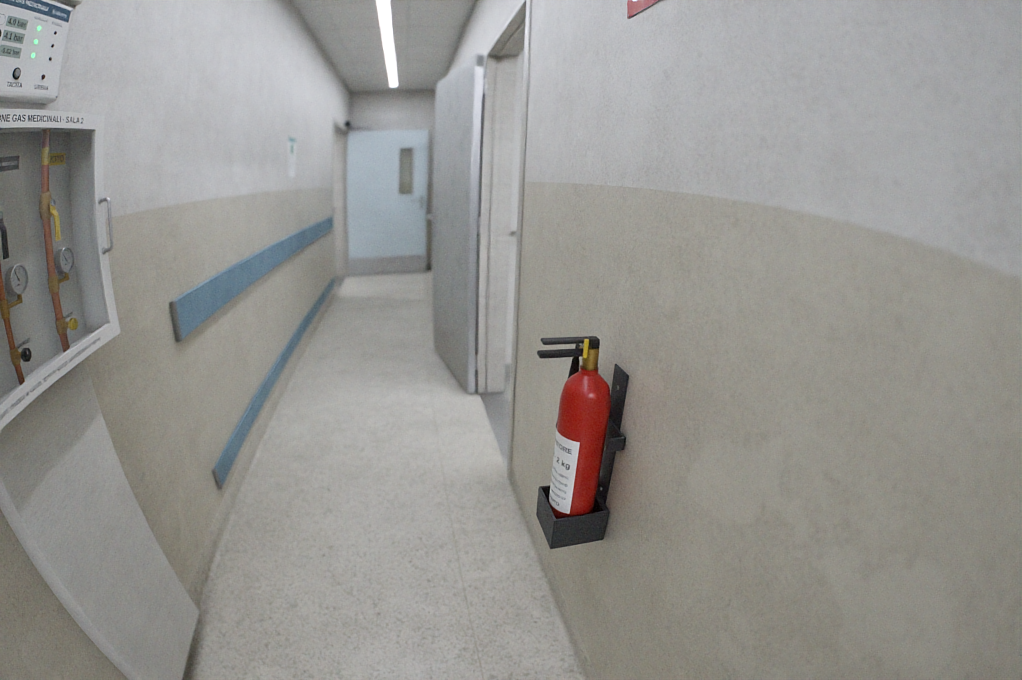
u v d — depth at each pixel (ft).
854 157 1.018
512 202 8.501
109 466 2.411
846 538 1.126
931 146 0.714
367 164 17.917
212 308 5.119
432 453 7.231
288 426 7.633
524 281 5.220
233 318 6.064
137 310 3.295
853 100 0.948
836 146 1.081
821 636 1.138
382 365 10.457
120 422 2.909
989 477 0.611
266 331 7.777
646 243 2.464
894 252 0.941
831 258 1.205
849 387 1.167
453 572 4.897
